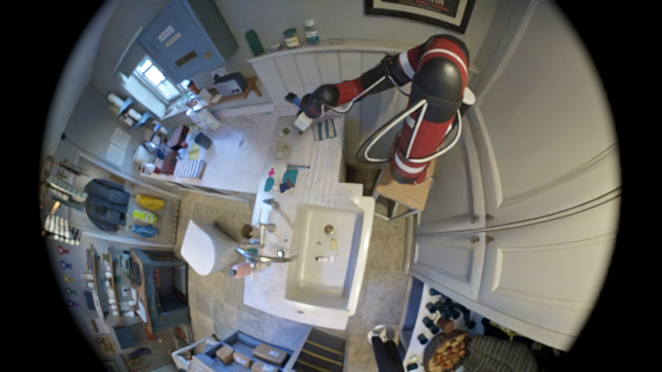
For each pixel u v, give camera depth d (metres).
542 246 0.187
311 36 0.558
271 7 0.433
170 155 1.128
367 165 1.837
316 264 1.050
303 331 1.431
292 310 0.753
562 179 0.138
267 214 0.936
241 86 0.769
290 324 1.471
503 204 0.419
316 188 0.946
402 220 1.691
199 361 0.609
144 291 0.873
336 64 0.713
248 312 1.548
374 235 1.687
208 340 1.235
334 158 0.987
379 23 0.492
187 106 1.060
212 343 1.210
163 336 1.034
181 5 0.203
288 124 1.110
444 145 0.986
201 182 1.079
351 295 0.775
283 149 1.004
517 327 0.146
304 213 1.117
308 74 0.793
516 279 0.261
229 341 1.201
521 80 0.243
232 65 0.756
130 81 0.612
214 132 1.217
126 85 0.582
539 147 0.233
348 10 0.453
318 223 1.133
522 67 0.212
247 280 0.829
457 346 0.674
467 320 0.799
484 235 0.508
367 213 0.900
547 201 0.196
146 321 0.705
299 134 1.059
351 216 1.113
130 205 1.199
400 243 1.623
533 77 0.179
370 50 0.601
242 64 0.760
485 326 0.576
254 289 0.809
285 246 0.869
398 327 1.321
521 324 0.137
